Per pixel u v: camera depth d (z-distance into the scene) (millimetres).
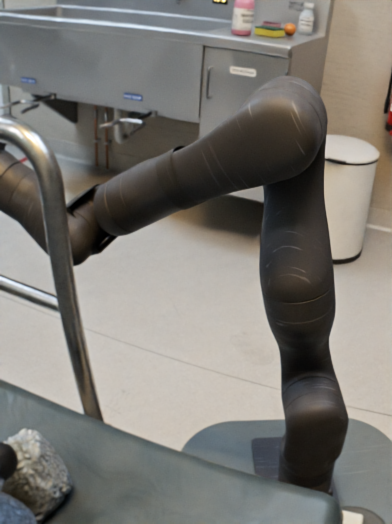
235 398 1411
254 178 482
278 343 654
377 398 1531
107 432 425
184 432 1251
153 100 1820
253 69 1739
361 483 910
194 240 2162
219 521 374
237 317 1755
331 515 408
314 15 2131
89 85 1821
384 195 2538
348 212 2117
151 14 2185
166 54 1736
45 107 2557
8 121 384
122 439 423
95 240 566
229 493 403
